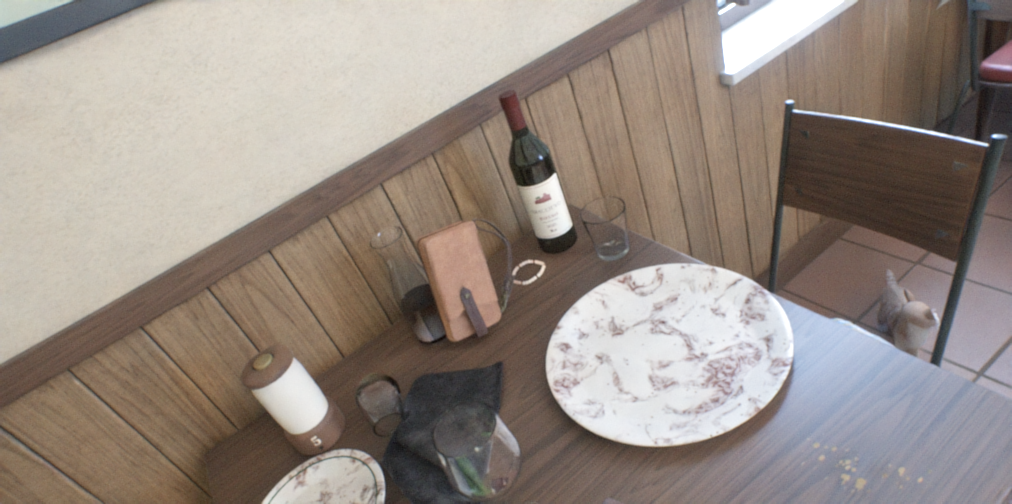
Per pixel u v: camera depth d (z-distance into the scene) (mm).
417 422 849
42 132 752
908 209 964
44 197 775
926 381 654
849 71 1661
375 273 1075
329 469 827
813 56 1555
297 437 851
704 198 1506
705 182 1487
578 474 704
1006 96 2231
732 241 1635
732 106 1448
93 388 886
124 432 932
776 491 612
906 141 932
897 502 568
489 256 1200
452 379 898
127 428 932
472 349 944
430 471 771
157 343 917
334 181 955
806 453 634
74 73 749
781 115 1563
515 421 800
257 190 915
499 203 1169
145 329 899
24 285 796
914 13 1738
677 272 906
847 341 727
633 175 1343
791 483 614
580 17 1123
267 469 881
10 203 759
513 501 704
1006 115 2145
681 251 1528
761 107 1512
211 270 899
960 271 913
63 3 712
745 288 832
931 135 897
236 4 816
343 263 1034
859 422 641
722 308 829
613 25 1146
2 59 692
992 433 590
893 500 570
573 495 685
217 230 903
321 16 880
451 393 875
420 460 790
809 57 1543
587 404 769
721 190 1533
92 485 933
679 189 1445
